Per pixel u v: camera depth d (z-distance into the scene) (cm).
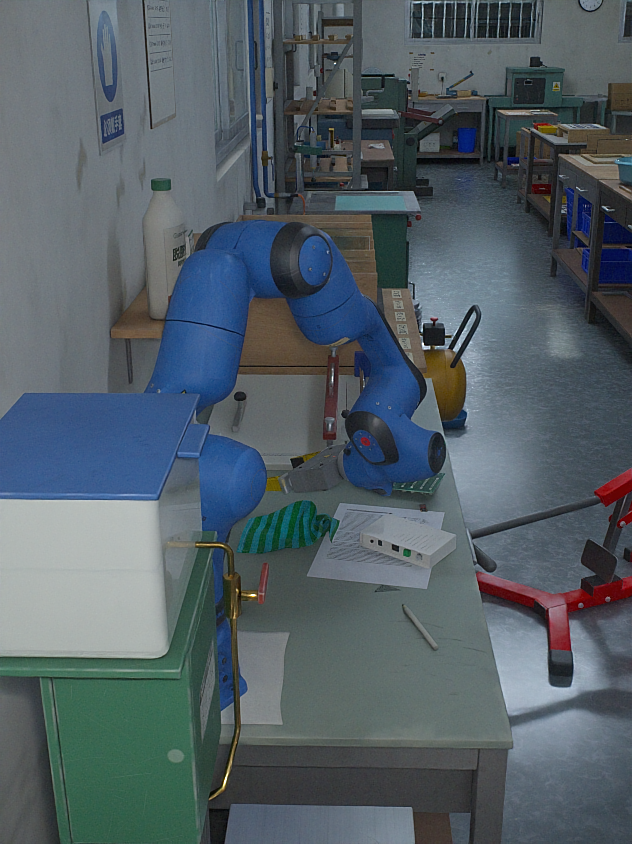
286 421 241.4
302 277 137.4
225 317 134.0
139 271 196.2
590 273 612.4
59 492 69.6
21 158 125.6
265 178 442.2
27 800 129.2
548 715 266.4
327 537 189.8
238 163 367.9
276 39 519.3
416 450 168.2
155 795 82.2
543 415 470.7
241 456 130.5
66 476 72.1
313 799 146.0
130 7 187.0
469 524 368.6
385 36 1336.9
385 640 158.0
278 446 227.1
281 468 218.6
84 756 81.0
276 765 139.0
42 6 133.8
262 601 89.0
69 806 83.0
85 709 79.4
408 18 1336.5
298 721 139.7
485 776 138.6
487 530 290.7
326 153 637.9
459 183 1160.7
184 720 79.4
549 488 396.7
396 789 144.9
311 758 138.4
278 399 255.7
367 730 137.8
